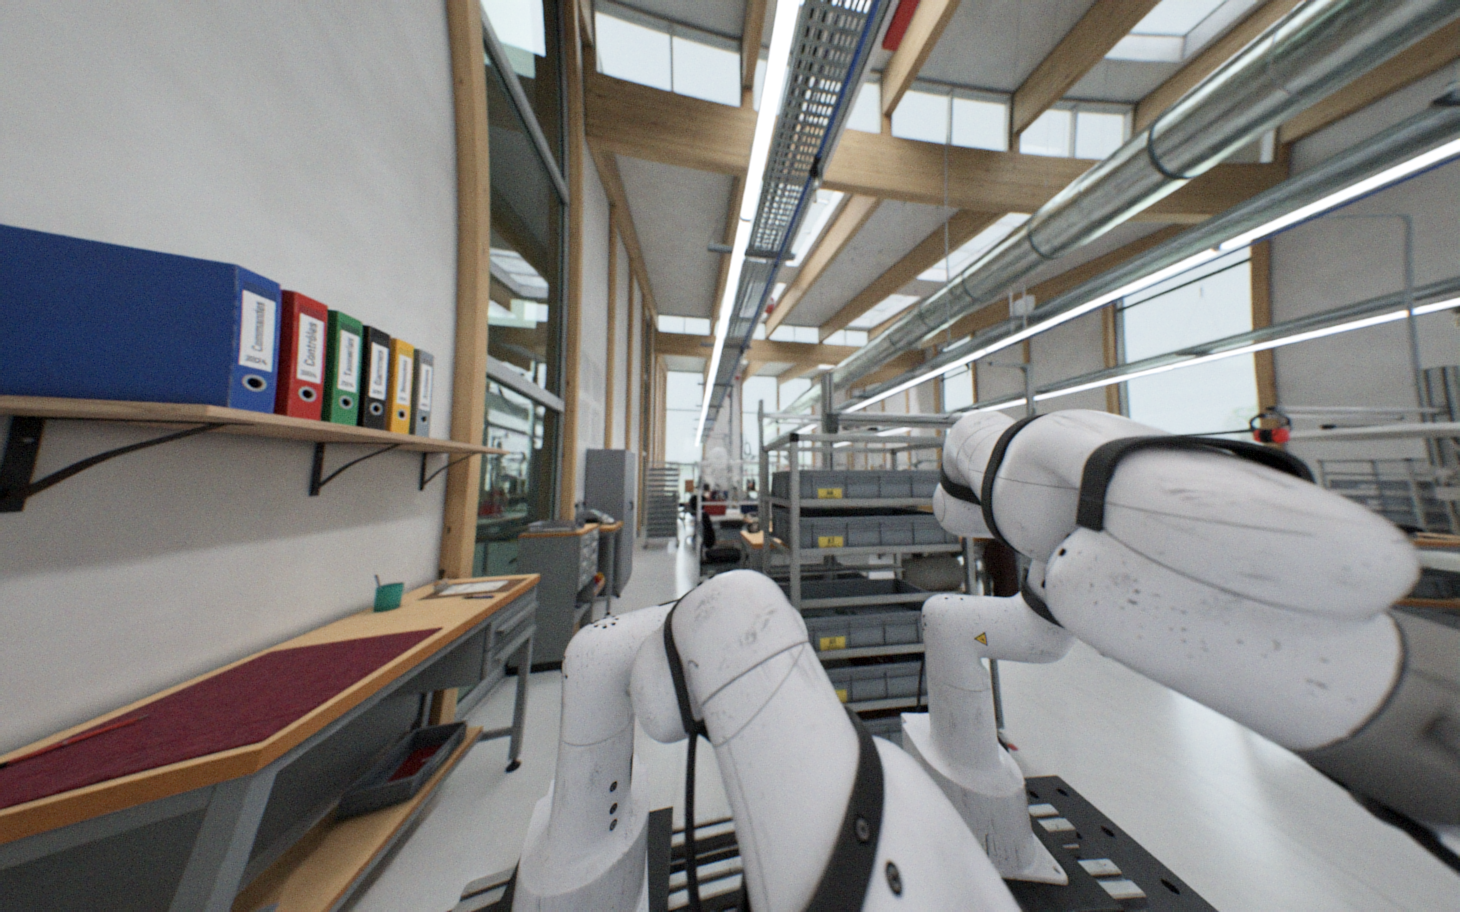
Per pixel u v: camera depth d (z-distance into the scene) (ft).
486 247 7.099
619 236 21.245
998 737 6.391
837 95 5.758
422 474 5.881
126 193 3.376
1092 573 0.702
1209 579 0.592
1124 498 0.674
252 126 4.121
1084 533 0.750
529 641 6.237
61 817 2.517
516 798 5.590
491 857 4.869
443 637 4.065
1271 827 5.808
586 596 10.766
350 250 4.866
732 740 0.637
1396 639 0.572
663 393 52.640
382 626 4.399
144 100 3.542
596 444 16.289
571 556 9.144
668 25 15.942
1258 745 7.351
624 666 1.368
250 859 4.186
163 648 3.526
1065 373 29.814
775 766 0.594
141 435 3.338
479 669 4.984
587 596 10.771
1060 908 1.434
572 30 13.304
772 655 0.692
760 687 0.655
